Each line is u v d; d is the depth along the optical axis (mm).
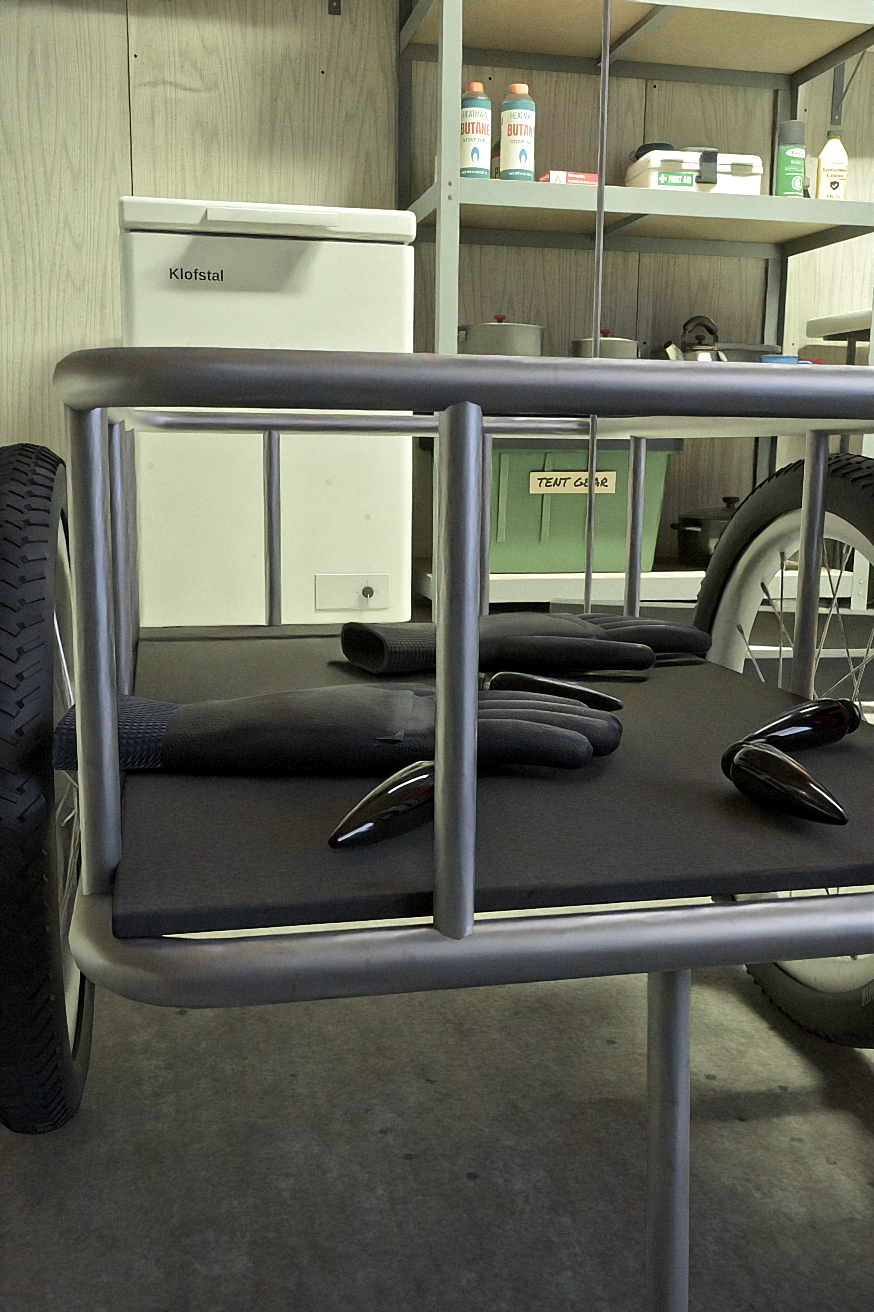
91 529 419
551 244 3020
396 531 2500
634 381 386
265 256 2353
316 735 544
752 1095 776
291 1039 842
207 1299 585
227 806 513
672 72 3011
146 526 2393
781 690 779
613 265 3081
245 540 2438
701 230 2967
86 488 416
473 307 3025
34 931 563
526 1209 658
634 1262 616
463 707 394
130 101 2780
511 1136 727
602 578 2680
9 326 2808
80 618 424
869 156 3175
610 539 2759
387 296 2415
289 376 363
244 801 520
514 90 2531
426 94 2914
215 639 960
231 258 2341
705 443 3215
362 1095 771
